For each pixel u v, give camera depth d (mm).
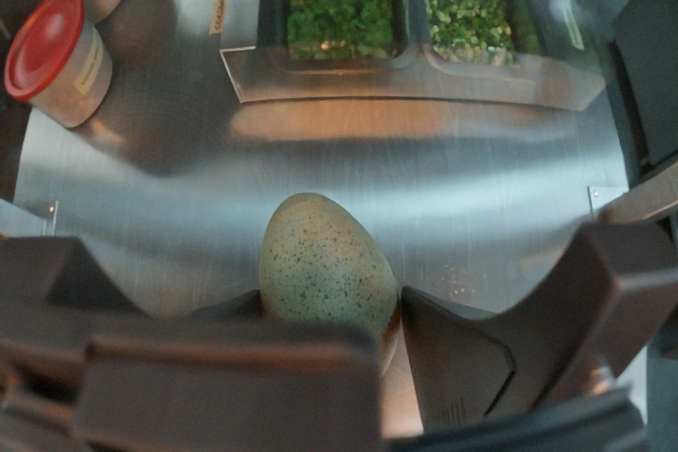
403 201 318
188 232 313
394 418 281
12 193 1275
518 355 60
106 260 307
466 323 84
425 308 116
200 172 325
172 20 364
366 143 330
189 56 352
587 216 316
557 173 325
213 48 354
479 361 75
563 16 370
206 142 331
